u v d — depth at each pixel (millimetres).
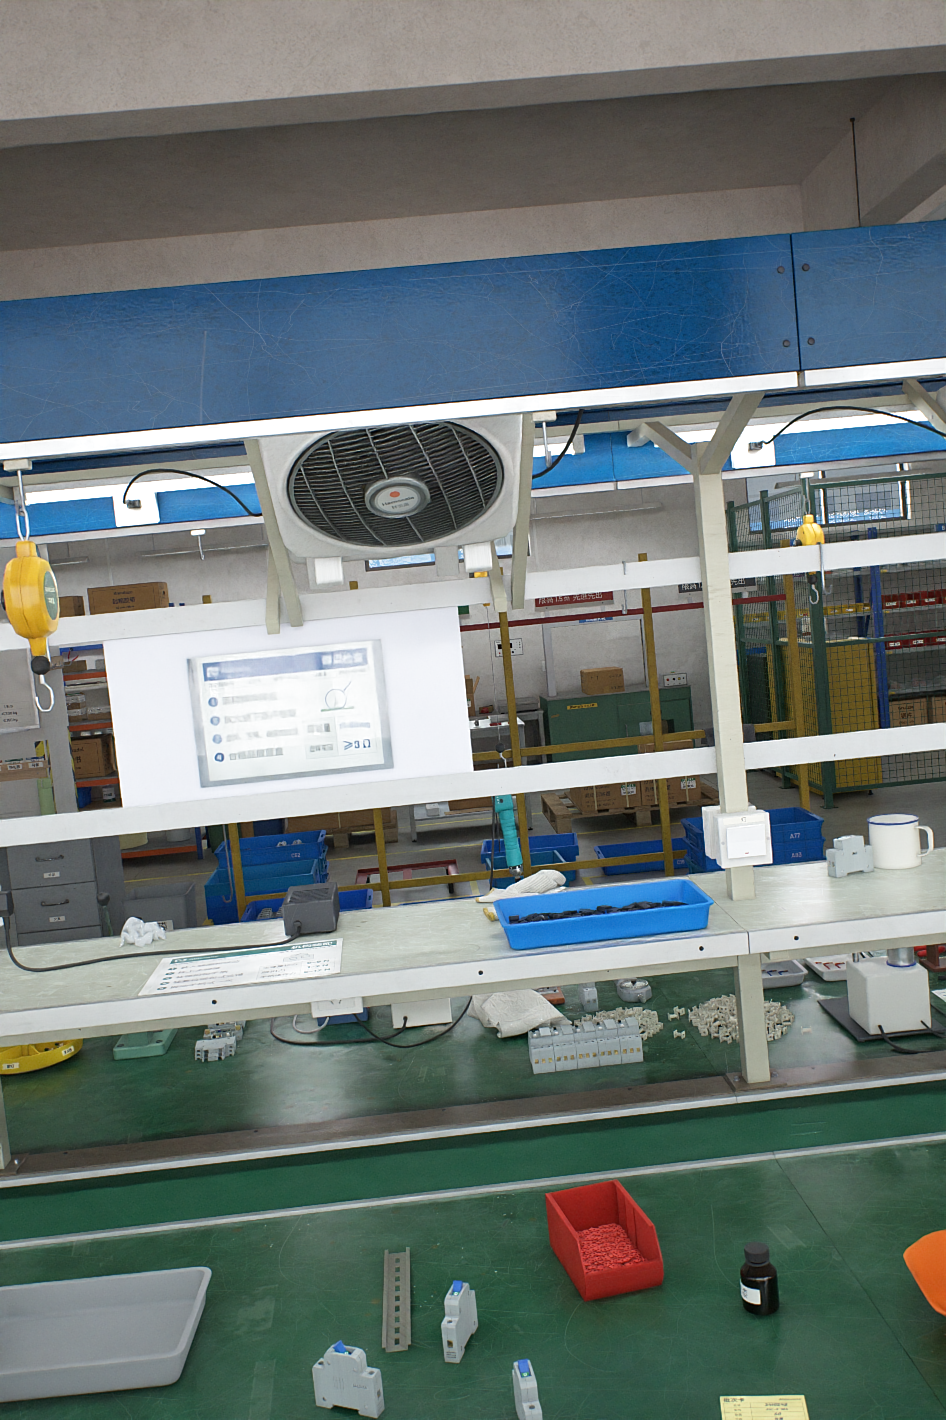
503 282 1469
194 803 2208
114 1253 1894
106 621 2176
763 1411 1392
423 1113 2273
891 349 1497
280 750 2210
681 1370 1480
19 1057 2782
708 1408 1408
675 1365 1491
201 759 2207
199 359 1459
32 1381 1538
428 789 2227
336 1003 2172
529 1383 1375
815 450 2823
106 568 11526
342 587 11645
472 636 11739
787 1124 2110
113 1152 2234
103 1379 1540
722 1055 2443
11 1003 2027
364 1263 1794
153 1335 1655
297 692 2204
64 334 1449
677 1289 1650
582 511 10879
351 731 2214
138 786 2205
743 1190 1899
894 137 5425
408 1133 2198
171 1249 1889
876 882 2258
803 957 2242
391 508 1837
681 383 1489
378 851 6481
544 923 2029
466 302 1469
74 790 7040
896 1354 1471
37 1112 2494
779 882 2327
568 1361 1519
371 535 1932
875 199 5692
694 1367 1483
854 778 9222
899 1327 1522
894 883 2239
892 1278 1627
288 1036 2802
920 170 5246
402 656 2210
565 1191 1791
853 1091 2217
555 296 1473
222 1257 1850
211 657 2193
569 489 2794
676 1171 1981
